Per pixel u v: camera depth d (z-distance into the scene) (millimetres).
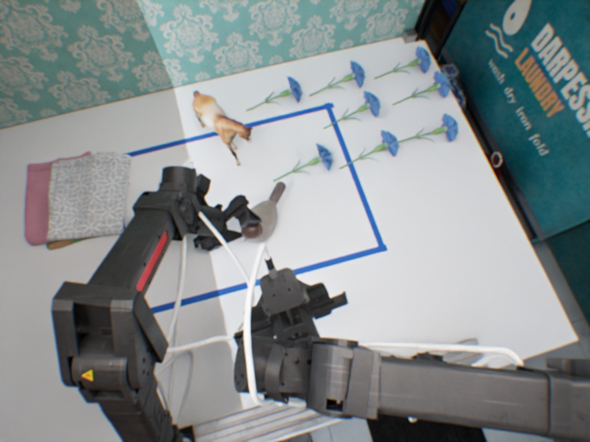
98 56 818
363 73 928
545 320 780
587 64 1266
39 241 811
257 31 880
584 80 1292
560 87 1394
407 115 949
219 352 757
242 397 730
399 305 790
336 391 347
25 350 756
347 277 810
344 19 920
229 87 975
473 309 788
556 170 1513
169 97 964
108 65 848
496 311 786
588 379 312
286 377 390
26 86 835
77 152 910
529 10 1436
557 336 769
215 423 687
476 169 899
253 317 528
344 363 355
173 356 553
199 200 726
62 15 708
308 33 930
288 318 484
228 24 838
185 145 917
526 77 1539
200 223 672
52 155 907
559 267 1657
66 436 704
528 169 1663
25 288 798
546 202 1609
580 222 1462
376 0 891
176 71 924
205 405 724
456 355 728
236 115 946
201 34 843
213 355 755
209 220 685
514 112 1656
